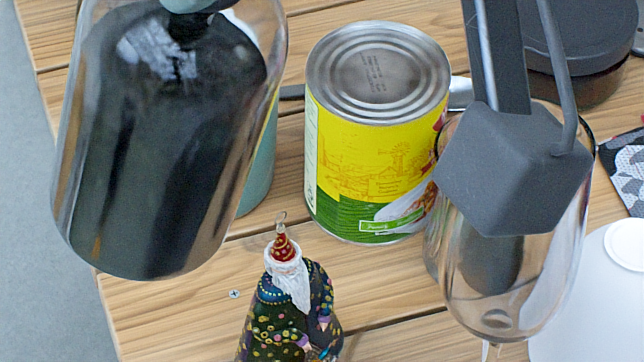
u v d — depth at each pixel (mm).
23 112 1076
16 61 1037
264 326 731
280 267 713
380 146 771
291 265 713
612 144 871
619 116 891
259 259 833
